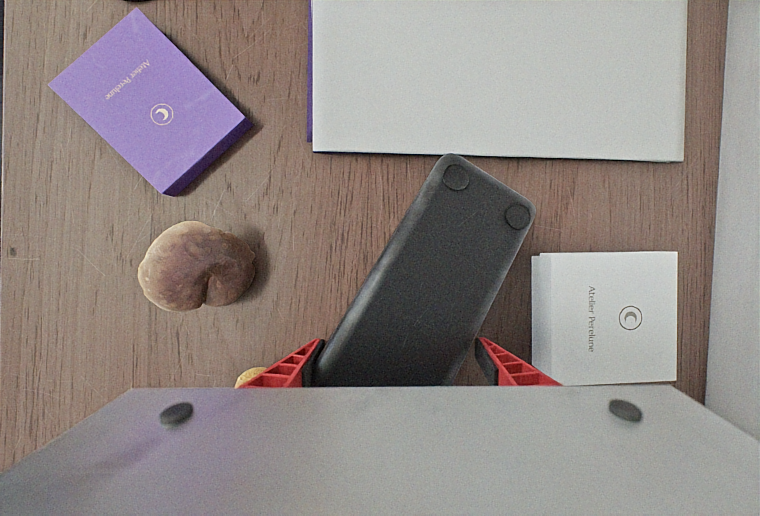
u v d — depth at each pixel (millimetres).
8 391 193
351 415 67
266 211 203
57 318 195
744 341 216
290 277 205
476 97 205
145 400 73
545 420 65
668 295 196
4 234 191
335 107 197
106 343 197
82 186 194
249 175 202
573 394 74
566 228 220
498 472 52
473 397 73
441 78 203
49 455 56
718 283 234
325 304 208
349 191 207
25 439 195
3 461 194
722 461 54
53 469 53
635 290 194
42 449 58
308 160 205
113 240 196
